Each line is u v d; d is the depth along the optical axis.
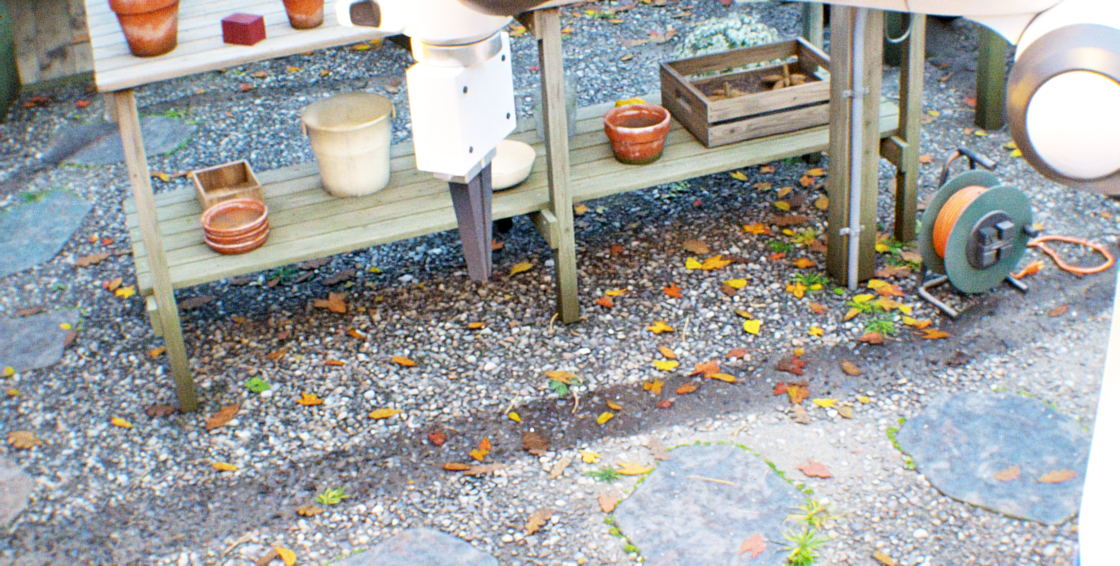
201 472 3.162
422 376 3.438
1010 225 3.454
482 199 1.222
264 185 3.652
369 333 3.612
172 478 3.139
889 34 4.820
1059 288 3.595
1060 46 0.881
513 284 3.771
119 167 4.522
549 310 3.656
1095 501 1.026
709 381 3.350
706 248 3.858
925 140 4.368
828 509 2.928
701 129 3.678
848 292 3.649
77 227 4.181
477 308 3.690
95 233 4.155
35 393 3.455
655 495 3.002
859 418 3.195
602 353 3.474
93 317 3.750
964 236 3.439
